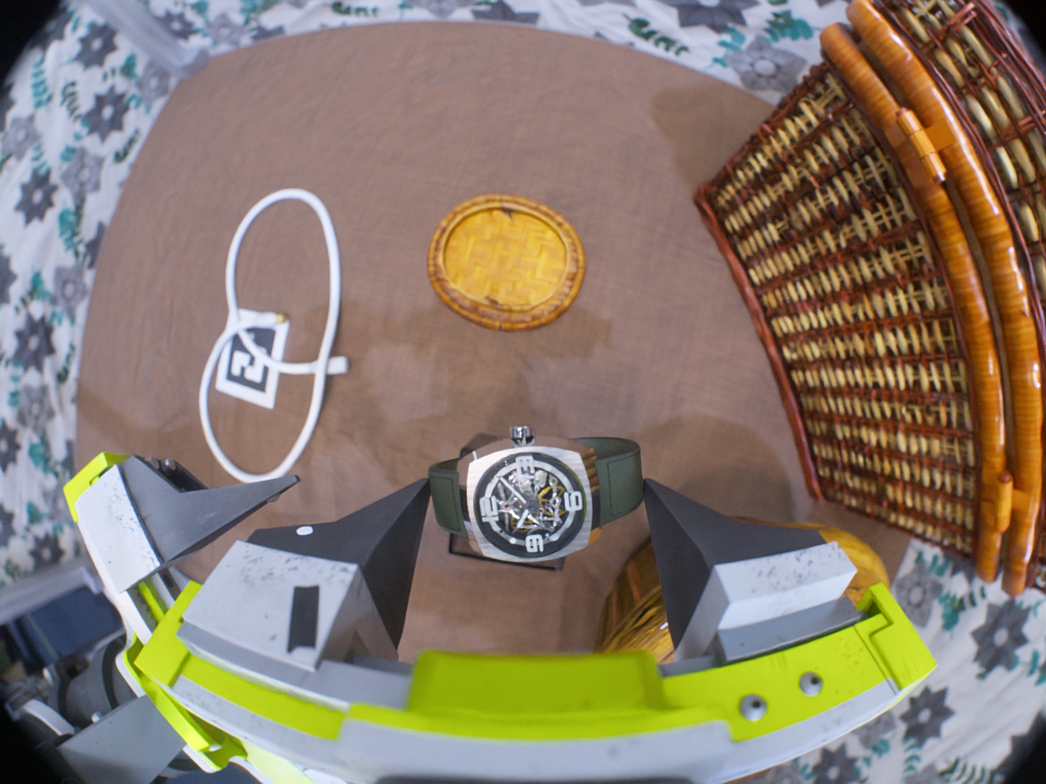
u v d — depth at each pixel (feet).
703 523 0.313
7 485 0.516
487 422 1.060
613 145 1.035
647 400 1.057
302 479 1.067
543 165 1.038
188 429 1.065
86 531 0.208
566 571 1.072
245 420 1.063
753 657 0.198
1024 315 0.208
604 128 1.033
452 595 1.076
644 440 1.060
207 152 1.032
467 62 1.025
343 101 1.029
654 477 1.063
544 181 1.040
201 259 1.047
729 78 0.999
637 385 1.056
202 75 1.015
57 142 0.452
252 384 1.058
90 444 1.072
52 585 0.687
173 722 0.169
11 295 0.490
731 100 1.025
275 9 0.815
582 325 1.052
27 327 0.642
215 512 0.310
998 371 0.288
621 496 0.390
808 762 0.931
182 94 1.017
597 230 1.044
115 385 1.062
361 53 1.022
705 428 1.059
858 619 0.207
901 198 0.386
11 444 0.571
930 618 0.781
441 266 1.029
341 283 1.050
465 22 1.018
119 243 1.042
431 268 1.021
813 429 1.036
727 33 0.785
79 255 0.898
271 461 1.066
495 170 1.039
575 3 0.858
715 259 1.044
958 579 0.722
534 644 1.080
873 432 0.698
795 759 1.020
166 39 0.693
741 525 0.300
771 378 1.054
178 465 0.357
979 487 0.364
